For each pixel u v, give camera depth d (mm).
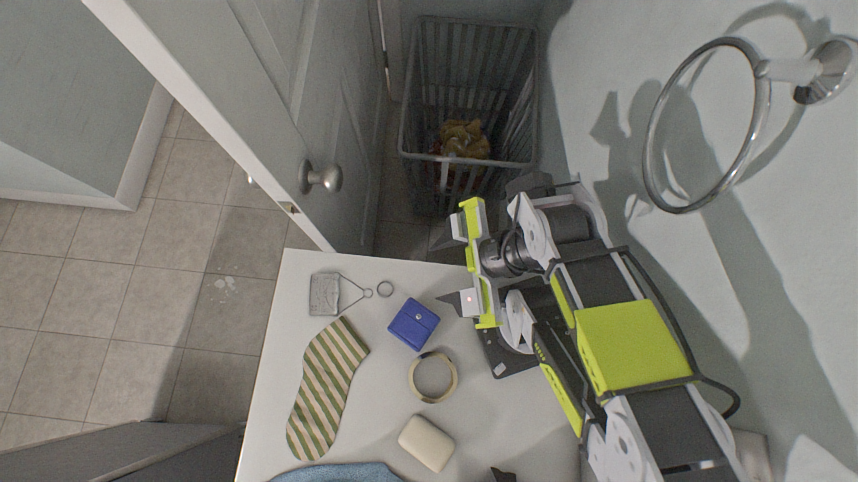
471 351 658
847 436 256
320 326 674
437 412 632
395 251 1600
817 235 289
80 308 1551
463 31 1248
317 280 689
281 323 676
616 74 664
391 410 634
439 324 672
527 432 622
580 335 331
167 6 314
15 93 1168
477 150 1446
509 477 588
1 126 1140
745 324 346
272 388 646
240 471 612
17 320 1541
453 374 621
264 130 507
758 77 297
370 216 1467
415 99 1348
